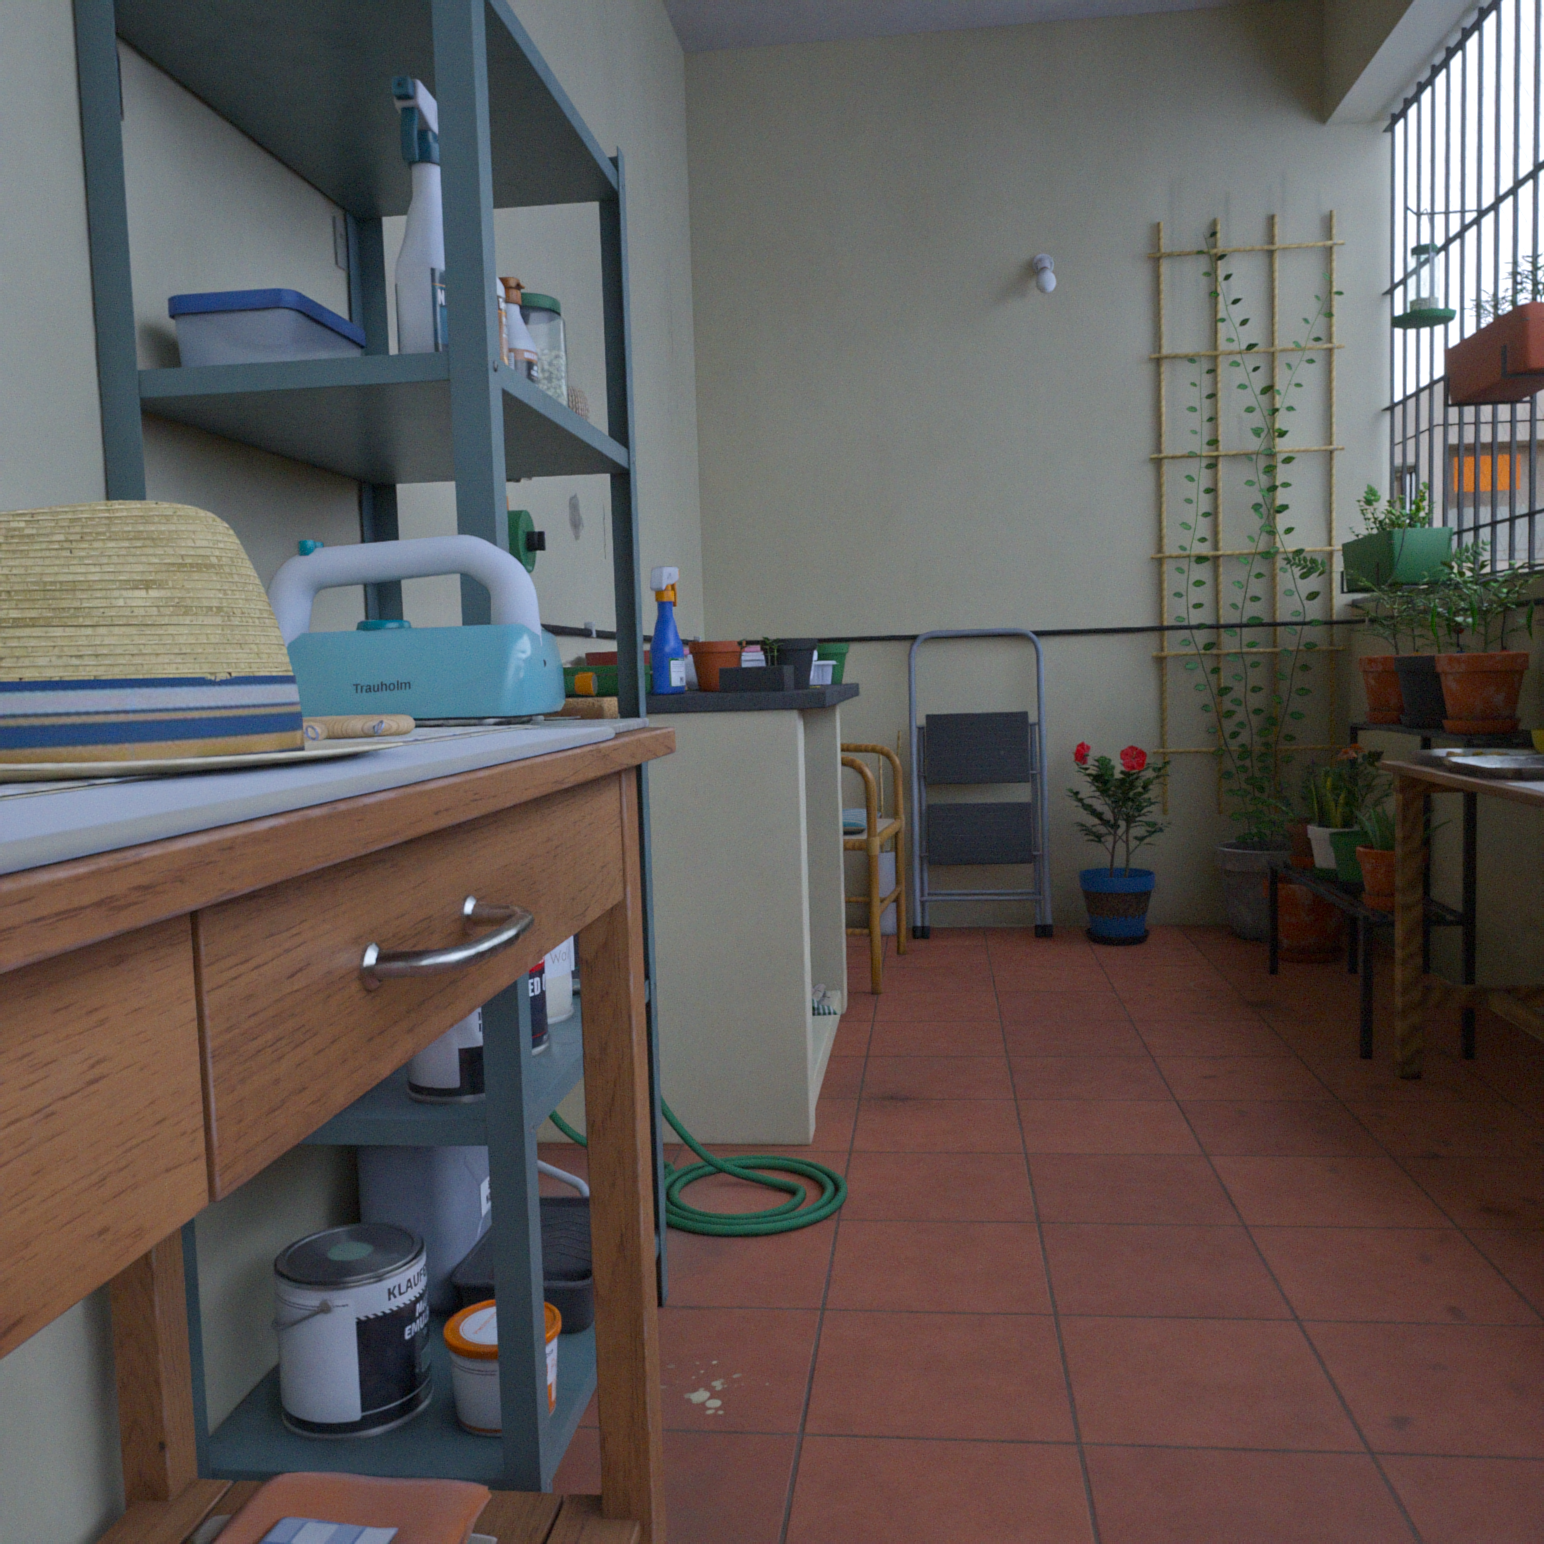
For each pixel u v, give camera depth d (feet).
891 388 14.300
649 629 11.907
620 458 5.632
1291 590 13.858
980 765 14.112
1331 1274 6.181
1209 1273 6.231
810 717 10.958
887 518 14.413
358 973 1.941
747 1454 4.905
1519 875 10.059
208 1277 4.582
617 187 5.688
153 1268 3.858
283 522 5.231
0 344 3.658
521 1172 4.126
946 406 14.251
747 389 14.469
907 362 14.260
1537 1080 8.857
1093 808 13.675
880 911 11.908
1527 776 7.467
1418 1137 7.888
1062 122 13.893
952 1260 6.453
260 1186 4.943
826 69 14.112
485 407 3.948
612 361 5.855
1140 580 14.173
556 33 9.305
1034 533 14.255
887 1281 6.253
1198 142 13.762
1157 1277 6.207
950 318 14.174
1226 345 13.889
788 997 8.013
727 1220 6.878
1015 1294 6.084
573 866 3.119
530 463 5.538
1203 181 13.786
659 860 8.033
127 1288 3.871
